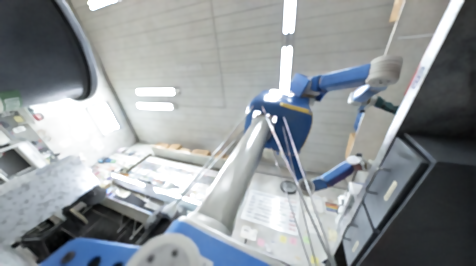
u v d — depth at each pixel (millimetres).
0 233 1375
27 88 399
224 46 2334
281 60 2143
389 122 1486
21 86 387
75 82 482
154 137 4260
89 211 2575
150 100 3557
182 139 3839
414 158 410
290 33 1897
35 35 371
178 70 2857
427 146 411
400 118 476
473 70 367
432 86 407
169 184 2559
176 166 3390
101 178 3188
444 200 401
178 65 2804
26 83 390
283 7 1850
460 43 354
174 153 3508
